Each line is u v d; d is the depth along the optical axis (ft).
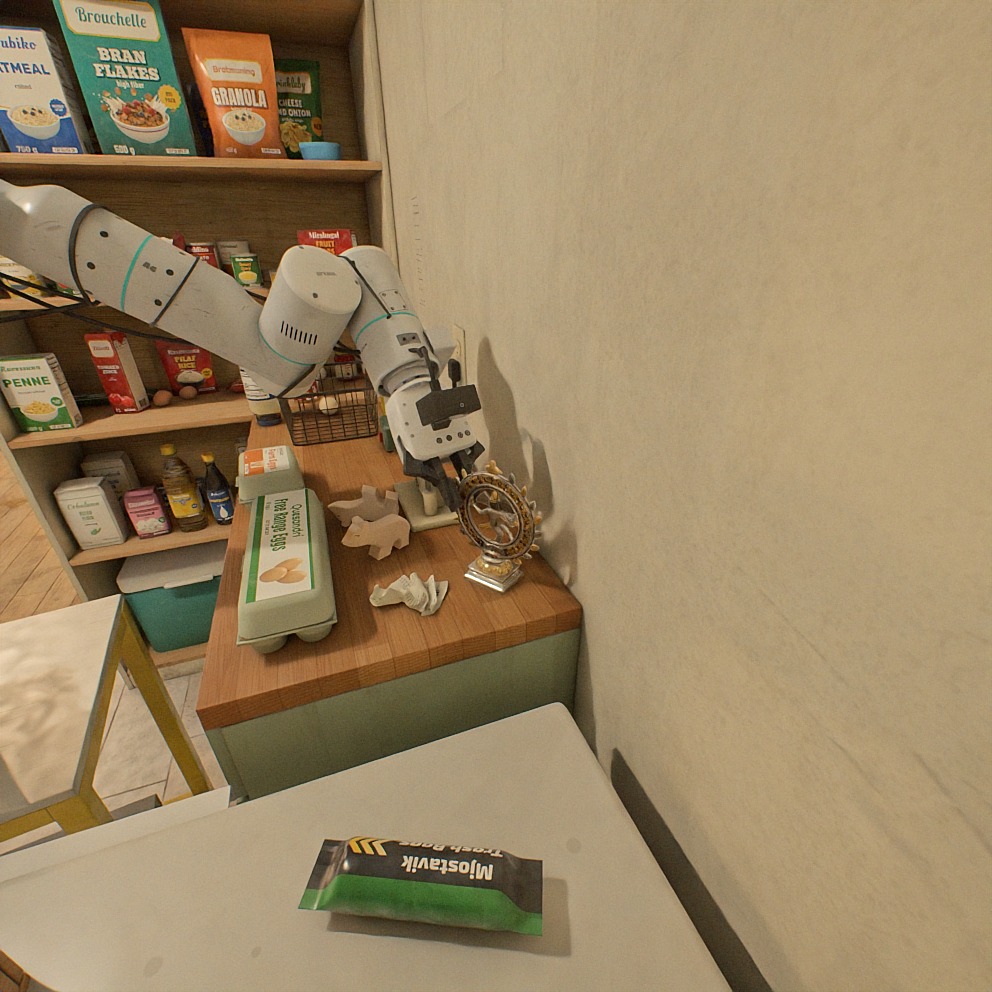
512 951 1.255
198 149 4.588
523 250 2.029
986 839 0.804
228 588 2.223
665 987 1.191
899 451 0.824
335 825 1.528
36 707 2.384
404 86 3.281
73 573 4.731
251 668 1.812
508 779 1.648
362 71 4.185
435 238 3.225
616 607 1.824
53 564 7.614
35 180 4.320
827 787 1.080
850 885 1.069
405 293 2.288
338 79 4.702
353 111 4.846
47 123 3.485
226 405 4.907
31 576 7.353
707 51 1.037
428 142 2.998
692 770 1.551
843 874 1.081
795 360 0.972
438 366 2.288
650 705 1.720
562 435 1.992
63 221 1.821
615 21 1.281
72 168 3.706
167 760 4.743
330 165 4.002
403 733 2.053
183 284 2.001
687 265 1.196
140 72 3.537
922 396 0.778
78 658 2.657
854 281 0.843
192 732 5.006
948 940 0.891
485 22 1.988
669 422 1.360
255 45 3.744
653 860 1.439
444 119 2.654
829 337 0.901
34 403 4.200
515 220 2.050
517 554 2.102
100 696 2.486
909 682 0.875
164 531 5.034
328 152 4.144
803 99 0.870
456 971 1.223
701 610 1.373
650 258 1.315
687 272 1.200
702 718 1.456
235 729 1.748
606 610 1.902
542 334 2.001
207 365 5.174
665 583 1.510
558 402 1.974
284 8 3.802
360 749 2.008
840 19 0.793
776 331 1.000
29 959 1.255
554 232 1.767
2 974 1.140
